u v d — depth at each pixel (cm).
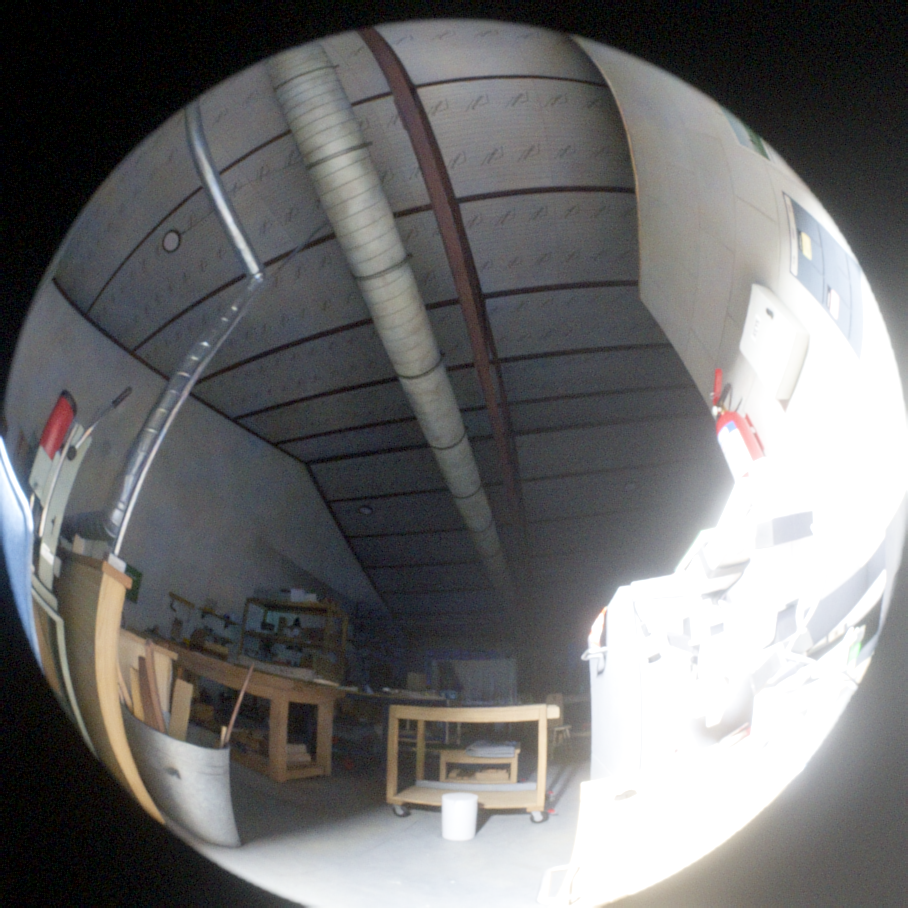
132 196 114.6
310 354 453.7
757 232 48.2
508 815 146.5
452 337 447.3
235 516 577.9
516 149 198.4
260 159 171.3
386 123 167.8
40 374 145.2
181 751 52.2
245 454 623.2
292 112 95.2
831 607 26.3
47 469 51.8
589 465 766.3
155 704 52.4
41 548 42.9
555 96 134.1
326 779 204.1
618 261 314.3
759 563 19.6
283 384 514.4
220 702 404.5
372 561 1037.0
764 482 19.6
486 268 336.6
